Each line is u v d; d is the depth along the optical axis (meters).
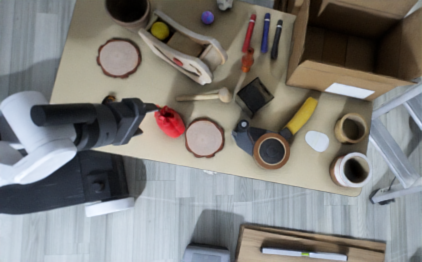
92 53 0.957
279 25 1.044
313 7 0.967
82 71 0.948
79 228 1.574
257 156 0.959
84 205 1.587
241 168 1.000
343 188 1.050
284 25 1.065
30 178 0.567
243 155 1.005
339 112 1.070
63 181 1.426
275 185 1.753
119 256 1.593
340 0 0.917
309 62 0.801
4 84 1.575
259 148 0.972
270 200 1.741
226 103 1.010
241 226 1.688
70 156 0.583
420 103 1.347
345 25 1.040
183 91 0.992
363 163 0.989
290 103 1.045
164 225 1.640
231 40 1.031
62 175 1.428
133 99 0.714
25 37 1.610
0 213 1.375
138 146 0.956
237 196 1.714
